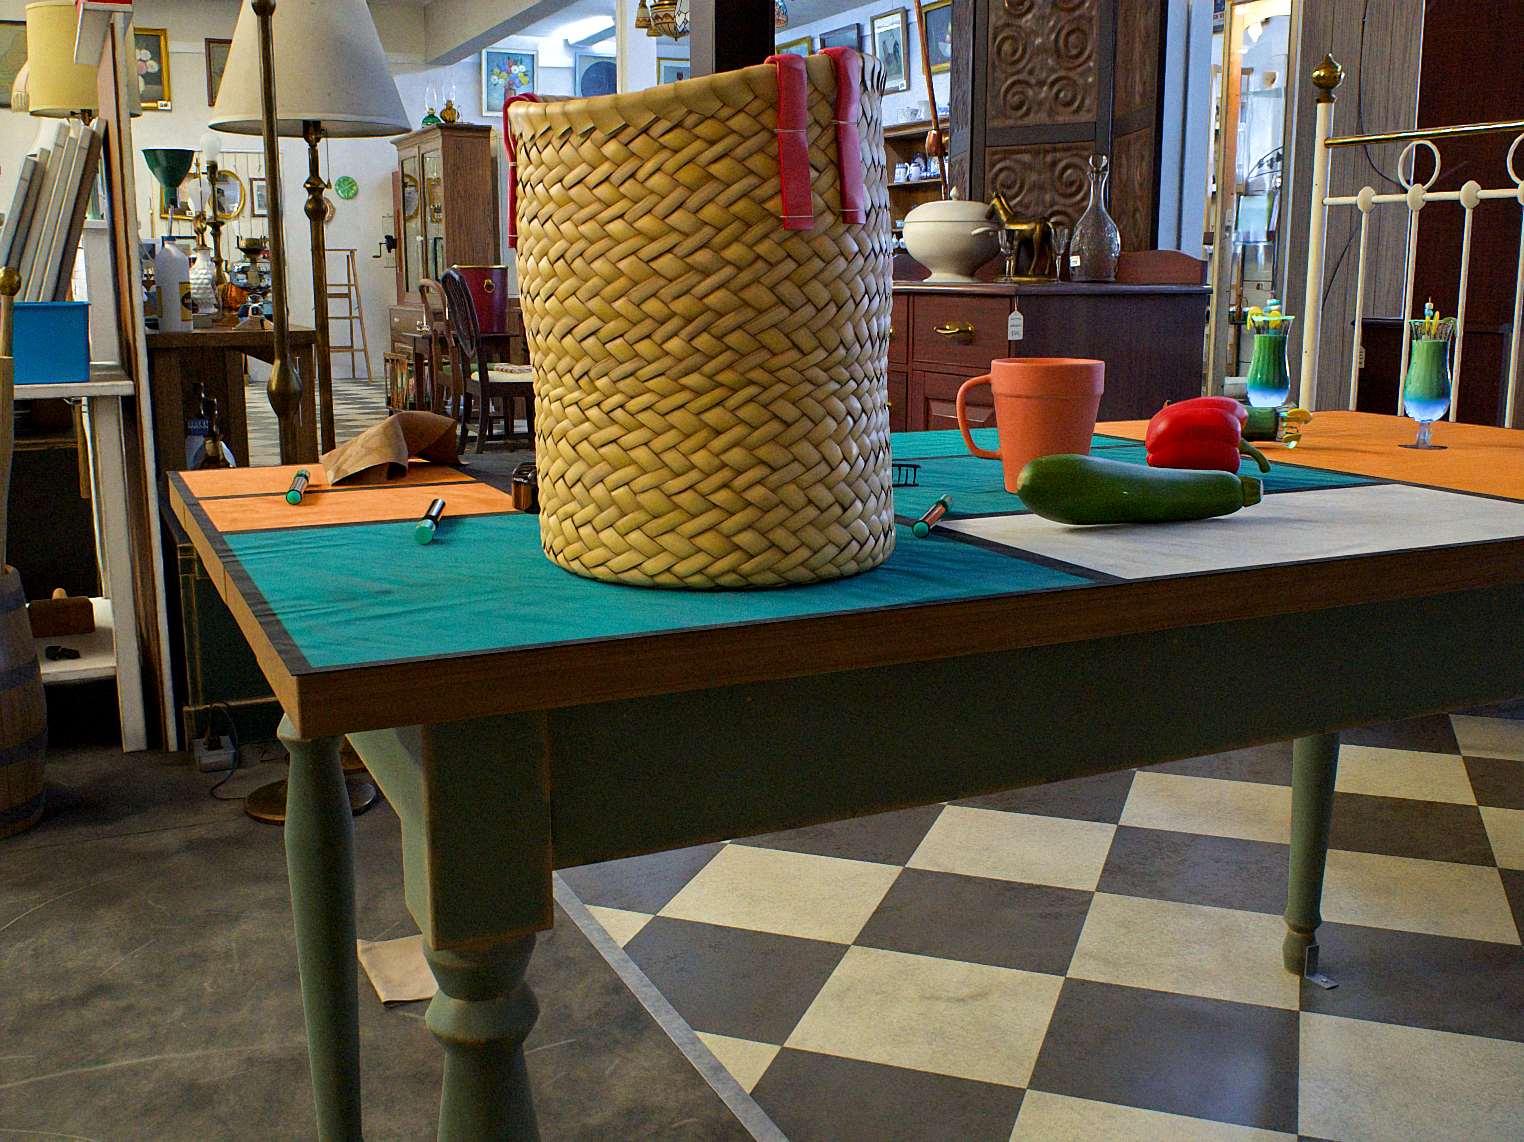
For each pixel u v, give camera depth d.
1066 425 1.217
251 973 2.046
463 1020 0.841
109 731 3.127
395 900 2.289
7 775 2.514
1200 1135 1.660
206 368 5.493
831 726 0.913
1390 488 1.294
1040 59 3.952
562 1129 1.675
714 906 2.270
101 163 9.220
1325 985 2.004
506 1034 0.844
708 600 0.851
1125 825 2.601
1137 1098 1.736
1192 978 2.033
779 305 0.849
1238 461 1.299
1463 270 2.587
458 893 0.814
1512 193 2.483
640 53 9.070
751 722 0.888
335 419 9.775
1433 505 1.199
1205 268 3.242
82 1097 1.730
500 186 9.488
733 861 2.444
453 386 7.345
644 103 0.826
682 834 0.881
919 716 0.940
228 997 1.977
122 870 2.397
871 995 1.989
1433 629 1.131
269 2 2.424
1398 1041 1.860
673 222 0.834
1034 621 0.876
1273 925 2.198
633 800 0.864
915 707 0.937
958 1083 1.771
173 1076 1.779
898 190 11.761
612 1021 1.919
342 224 13.406
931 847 2.503
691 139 0.830
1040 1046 1.856
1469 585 1.035
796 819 0.914
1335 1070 1.794
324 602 0.846
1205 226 8.443
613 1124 1.685
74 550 3.852
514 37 13.770
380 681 0.715
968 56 4.172
